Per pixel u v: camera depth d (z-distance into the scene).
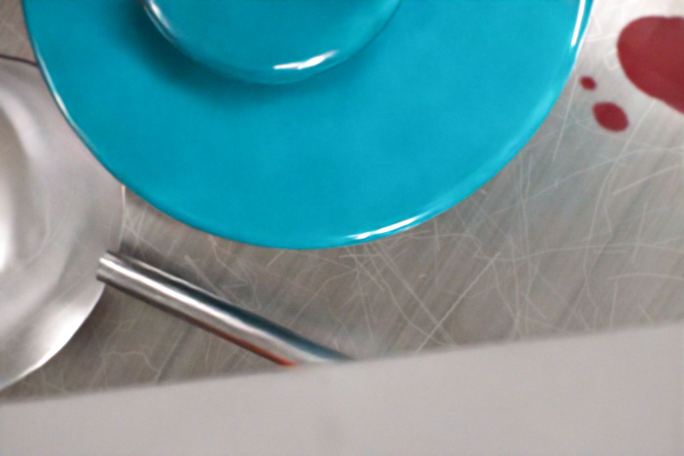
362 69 0.260
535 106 0.256
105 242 0.353
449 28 0.257
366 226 0.262
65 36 0.270
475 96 0.257
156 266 0.363
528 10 0.255
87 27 0.269
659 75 0.338
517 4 0.255
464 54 0.257
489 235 0.348
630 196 0.341
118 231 0.350
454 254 0.350
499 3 0.255
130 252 0.364
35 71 0.325
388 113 0.260
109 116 0.270
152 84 0.267
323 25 0.239
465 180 0.259
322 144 0.262
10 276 0.366
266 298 0.358
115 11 0.268
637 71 0.339
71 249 0.359
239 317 0.343
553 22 0.254
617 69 0.340
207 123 0.266
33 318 0.357
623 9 0.339
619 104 0.341
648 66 0.338
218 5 0.242
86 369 0.368
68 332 0.351
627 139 0.341
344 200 0.262
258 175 0.265
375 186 0.261
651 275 0.341
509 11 0.255
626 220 0.342
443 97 0.258
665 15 0.338
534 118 0.256
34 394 0.371
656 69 0.338
